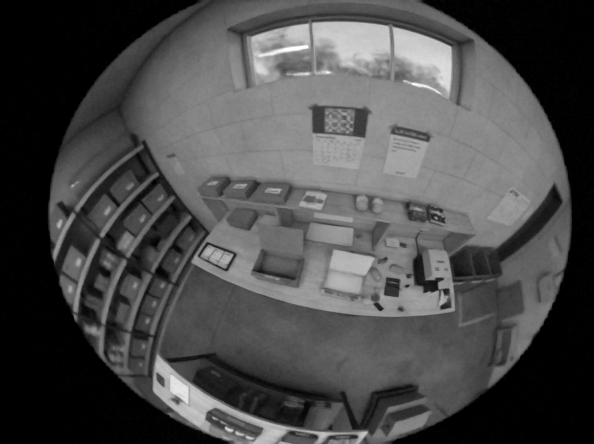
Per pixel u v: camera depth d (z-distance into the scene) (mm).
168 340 810
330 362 935
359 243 1061
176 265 1594
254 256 1022
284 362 943
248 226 1178
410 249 976
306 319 1349
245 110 578
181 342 873
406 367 686
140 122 566
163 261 1398
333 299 782
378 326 1196
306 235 1108
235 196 916
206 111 579
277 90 476
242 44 277
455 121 339
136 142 796
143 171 1160
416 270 841
